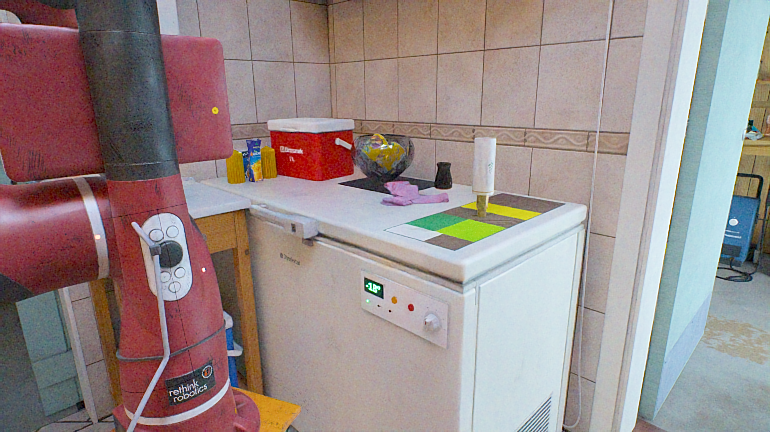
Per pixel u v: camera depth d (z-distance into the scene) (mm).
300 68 2021
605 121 1300
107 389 1688
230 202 1383
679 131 1276
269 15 1869
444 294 936
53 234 502
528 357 1193
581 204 1301
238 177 1669
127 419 579
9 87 452
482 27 1521
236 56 1802
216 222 1371
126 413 579
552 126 1416
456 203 1333
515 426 1218
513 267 1037
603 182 1339
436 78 1703
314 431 1484
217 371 599
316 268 1273
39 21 668
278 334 1531
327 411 1394
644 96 1207
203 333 577
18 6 633
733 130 1698
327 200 1392
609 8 1182
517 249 1029
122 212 513
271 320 1548
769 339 2167
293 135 1715
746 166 3268
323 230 1202
